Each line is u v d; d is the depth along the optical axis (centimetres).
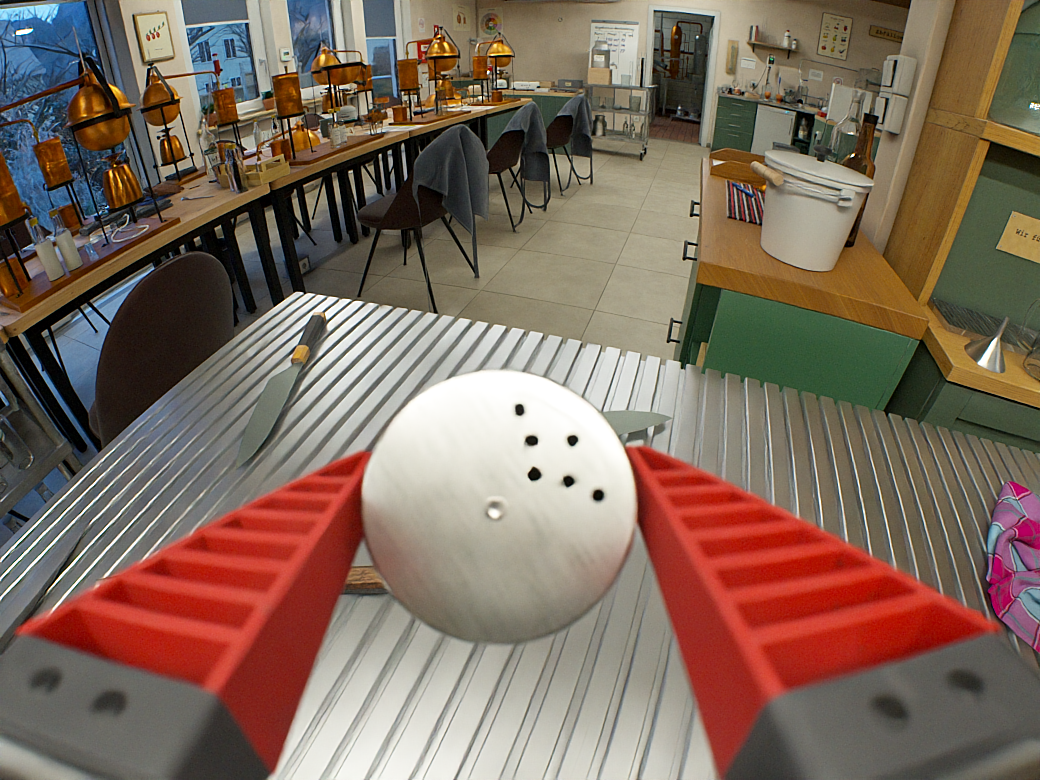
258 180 166.1
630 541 8.9
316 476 9.9
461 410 9.6
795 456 52.4
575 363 70.2
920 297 66.3
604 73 468.2
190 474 52.3
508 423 9.5
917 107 63.3
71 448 79.7
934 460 50.1
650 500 8.9
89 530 45.2
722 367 76.5
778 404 60.0
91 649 5.2
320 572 7.4
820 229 60.7
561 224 322.9
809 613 5.6
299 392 64.6
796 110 488.2
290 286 260.3
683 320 149.8
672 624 7.2
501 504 9.1
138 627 5.0
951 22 50.8
